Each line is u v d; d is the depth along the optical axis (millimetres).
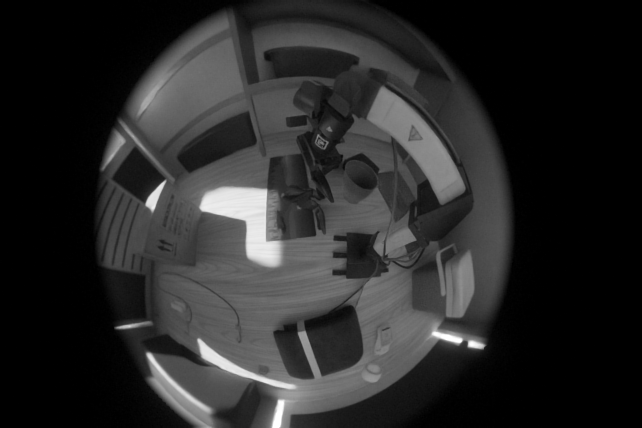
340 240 507
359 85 66
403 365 212
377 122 97
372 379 174
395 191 177
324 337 308
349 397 176
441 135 54
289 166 680
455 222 63
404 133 82
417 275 388
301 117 212
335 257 487
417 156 88
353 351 266
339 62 213
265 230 534
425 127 53
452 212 64
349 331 302
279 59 198
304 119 219
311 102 134
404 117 66
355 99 86
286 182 633
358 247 473
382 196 618
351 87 75
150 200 208
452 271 163
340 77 72
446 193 69
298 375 236
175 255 303
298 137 245
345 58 185
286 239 520
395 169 153
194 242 473
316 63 233
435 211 92
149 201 206
